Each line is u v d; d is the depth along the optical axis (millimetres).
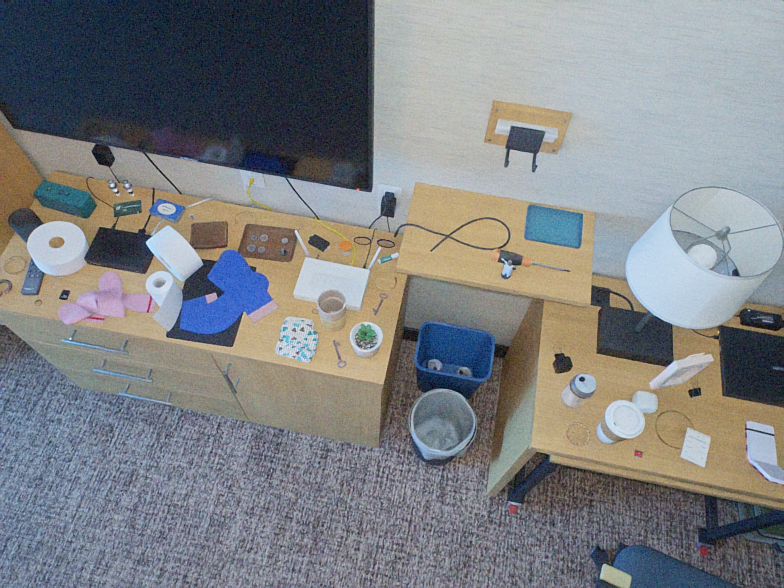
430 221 1647
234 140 1488
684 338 1802
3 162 1863
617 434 1526
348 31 1152
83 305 1764
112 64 1350
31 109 1543
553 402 1697
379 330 1677
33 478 2293
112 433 2380
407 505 2280
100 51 1324
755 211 1387
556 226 1647
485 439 2406
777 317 1810
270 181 1845
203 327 1737
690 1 1127
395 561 2188
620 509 2295
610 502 2305
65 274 1801
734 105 1299
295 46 1207
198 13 1186
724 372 1733
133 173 1952
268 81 1300
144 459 2336
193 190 1968
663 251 1351
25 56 1384
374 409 1912
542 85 1348
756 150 1389
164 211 1896
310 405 2007
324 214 1938
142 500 2265
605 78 1302
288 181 1707
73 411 2417
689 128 1372
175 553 2183
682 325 1432
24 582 2129
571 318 1823
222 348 1715
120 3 1203
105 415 2413
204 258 1854
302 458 2352
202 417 2419
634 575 1731
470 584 2159
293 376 1795
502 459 2089
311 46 1199
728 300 1340
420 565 2184
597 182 1574
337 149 1442
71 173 2024
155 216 1904
